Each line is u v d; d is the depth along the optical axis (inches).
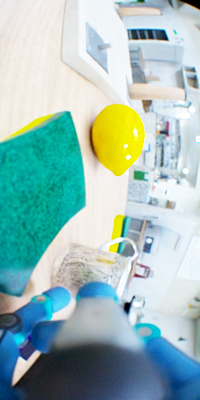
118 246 12.62
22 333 2.01
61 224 3.30
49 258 4.94
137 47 36.60
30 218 2.38
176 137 304.44
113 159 5.38
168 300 111.58
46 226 2.82
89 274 4.72
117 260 5.02
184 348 76.86
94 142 5.39
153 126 116.32
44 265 4.74
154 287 113.61
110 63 4.29
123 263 4.86
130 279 92.43
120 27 3.89
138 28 24.18
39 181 2.39
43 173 2.43
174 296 107.01
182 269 94.97
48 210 2.78
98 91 5.39
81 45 2.28
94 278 4.61
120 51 5.00
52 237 3.08
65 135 2.69
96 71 3.59
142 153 312.29
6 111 2.23
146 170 144.39
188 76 41.15
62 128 2.54
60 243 5.44
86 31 1.97
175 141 310.56
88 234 7.81
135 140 4.75
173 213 85.33
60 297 3.36
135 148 4.99
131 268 90.81
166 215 86.69
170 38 21.31
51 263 5.11
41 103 2.96
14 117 2.47
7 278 2.07
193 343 78.07
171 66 43.89
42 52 2.04
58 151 2.64
